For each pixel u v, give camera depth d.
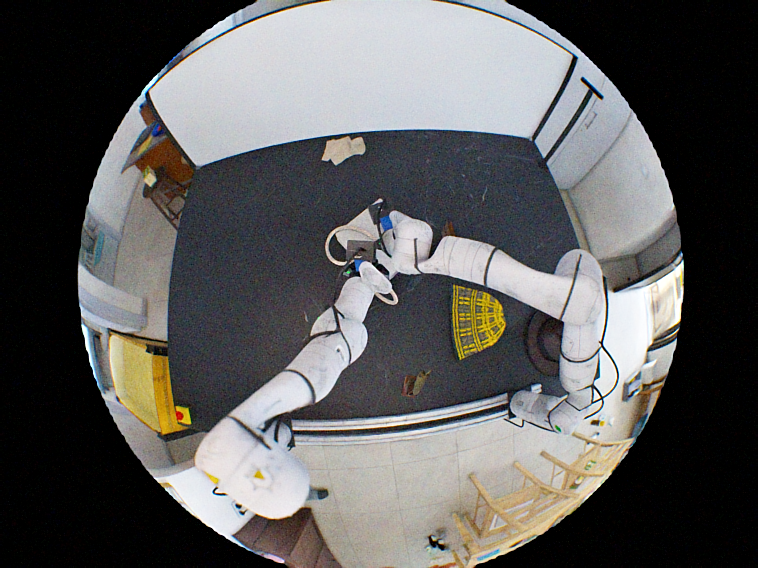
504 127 1.072
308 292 0.884
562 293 0.300
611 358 0.331
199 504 0.540
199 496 0.612
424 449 1.452
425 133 1.098
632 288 1.634
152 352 0.759
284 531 0.870
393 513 1.289
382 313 0.867
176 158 1.526
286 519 1.051
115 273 1.757
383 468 1.411
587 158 1.451
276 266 0.909
